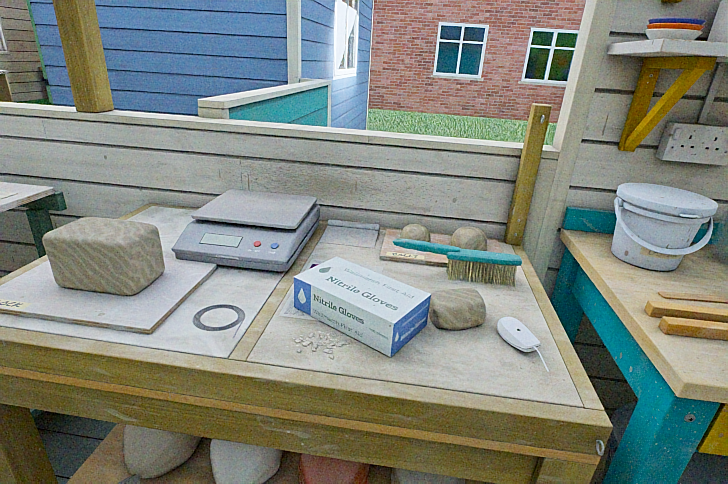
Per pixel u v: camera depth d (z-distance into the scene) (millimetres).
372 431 619
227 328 702
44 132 1203
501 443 596
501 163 1070
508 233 1100
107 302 731
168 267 860
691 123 965
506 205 1113
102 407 701
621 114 987
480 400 589
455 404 580
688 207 812
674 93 819
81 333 668
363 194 1153
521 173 1032
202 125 1133
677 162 1014
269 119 1565
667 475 684
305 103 2018
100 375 648
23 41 5096
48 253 732
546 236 1132
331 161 1127
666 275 879
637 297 784
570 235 1061
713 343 661
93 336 663
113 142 1188
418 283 886
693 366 605
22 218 1337
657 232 858
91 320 681
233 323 718
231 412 664
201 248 889
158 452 1000
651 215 846
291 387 605
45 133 1205
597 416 574
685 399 619
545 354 690
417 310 690
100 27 2520
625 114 986
